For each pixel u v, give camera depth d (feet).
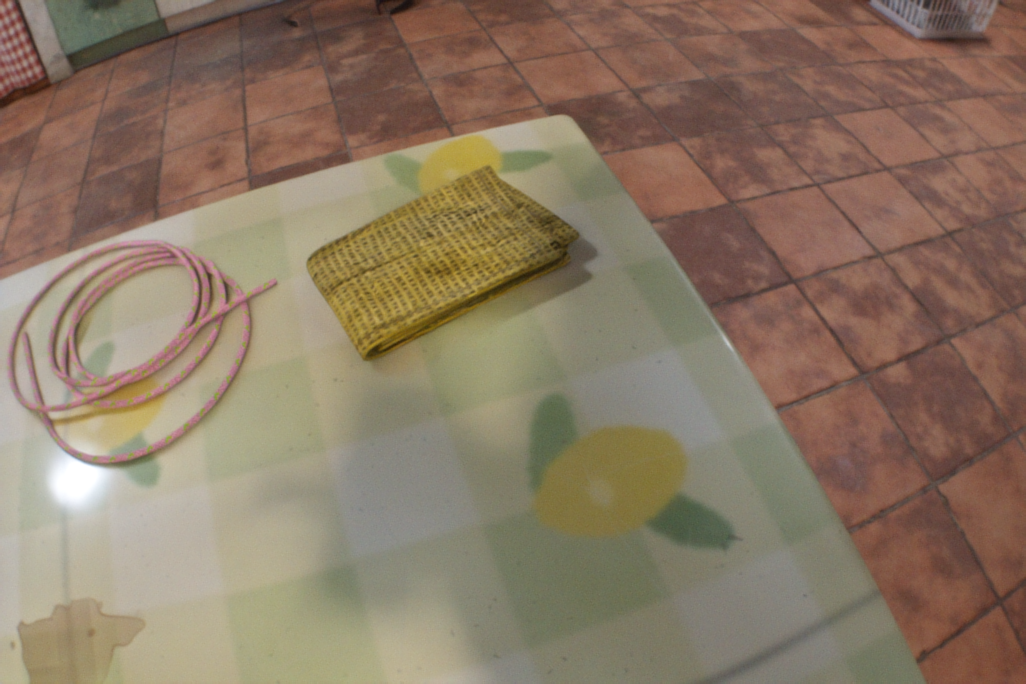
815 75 6.054
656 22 6.702
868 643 0.622
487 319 0.919
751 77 5.984
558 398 0.839
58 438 0.811
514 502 0.757
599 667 0.637
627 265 0.970
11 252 4.977
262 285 0.959
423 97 5.849
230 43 6.943
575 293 0.941
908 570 3.084
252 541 0.733
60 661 0.629
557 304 0.930
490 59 6.231
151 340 0.923
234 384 0.870
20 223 5.223
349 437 0.816
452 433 0.815
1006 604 2.865
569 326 0.906
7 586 0.683
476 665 0.645
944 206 4.829
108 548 0.724
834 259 4.470
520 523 0.741
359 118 5.699
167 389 0.864
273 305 0.952
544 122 1.195
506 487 0.769
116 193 5.324
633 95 5.762
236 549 0.727
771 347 4.027
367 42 6.618
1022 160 5.300
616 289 0.943
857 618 0.641
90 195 5.352
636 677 0.628
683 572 0.695
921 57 6.491
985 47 6.880
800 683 0.606
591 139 5.353
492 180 1.044
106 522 0.745
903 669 0.597
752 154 5.210
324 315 0.936
